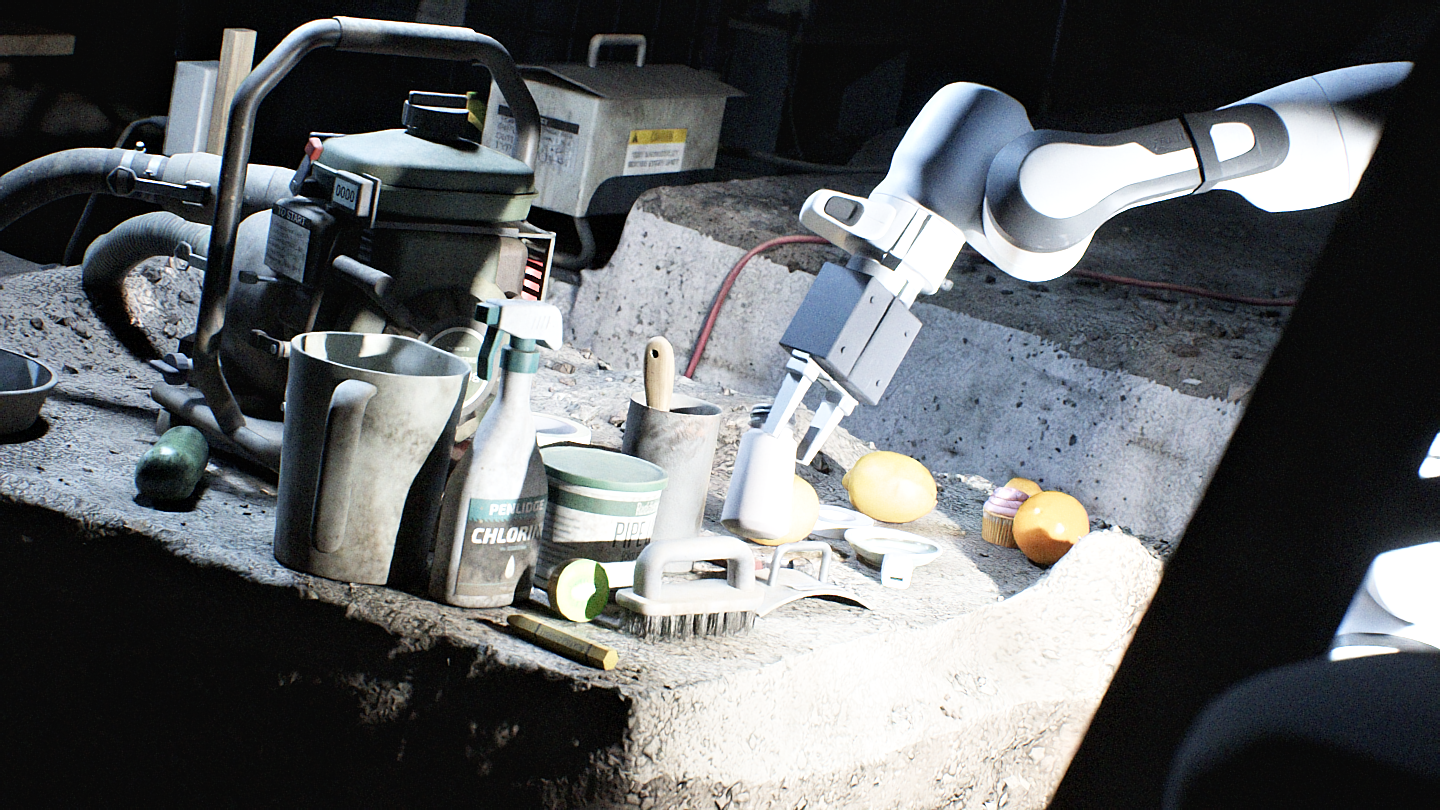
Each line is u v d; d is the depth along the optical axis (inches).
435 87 332.86
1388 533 61.47
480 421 139.51
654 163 219.77
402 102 345.71
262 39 342.61
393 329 135.58
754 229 204.71
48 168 144.84
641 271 206.74
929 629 136.15
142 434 143.73
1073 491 191.69
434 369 131.29
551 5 327.96
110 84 339.17
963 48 382.76
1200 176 121.38
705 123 223.52
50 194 145.21
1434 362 59.93
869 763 132.41
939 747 136.26
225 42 177.82
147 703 130.01
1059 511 147.27
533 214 231.82
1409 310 60.13
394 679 124.71
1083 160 120.44
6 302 156.03
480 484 126.23
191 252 148.53
